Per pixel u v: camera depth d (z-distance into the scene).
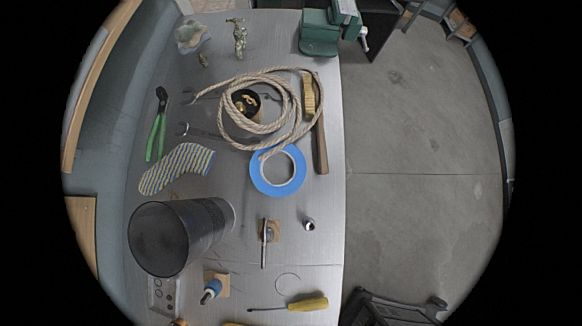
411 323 0.722
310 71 0.410
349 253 1.177
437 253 1.169
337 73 0.452
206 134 0.401
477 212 1.242
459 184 1.299
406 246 1.187
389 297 1.097
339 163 0.400
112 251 0.302
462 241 1.185
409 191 1.280
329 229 0.369
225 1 1.698
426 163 1.333
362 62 1.526
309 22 0.395
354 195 1.268
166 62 0.454
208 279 0.332
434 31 1.729
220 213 0.295
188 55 0.458
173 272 0.176
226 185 0.384
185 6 0.509
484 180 1.312
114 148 0.335
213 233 0.247
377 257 1.171
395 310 0.881
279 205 0.378
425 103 1.460
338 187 0.389
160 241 0.229
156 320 0.301
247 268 0.347
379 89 1.467
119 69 0.317
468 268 1.122
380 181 1.293
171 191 0.376
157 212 0.228
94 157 0.276
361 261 1.164
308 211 0.376
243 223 0.367
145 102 0.424
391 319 0.747
